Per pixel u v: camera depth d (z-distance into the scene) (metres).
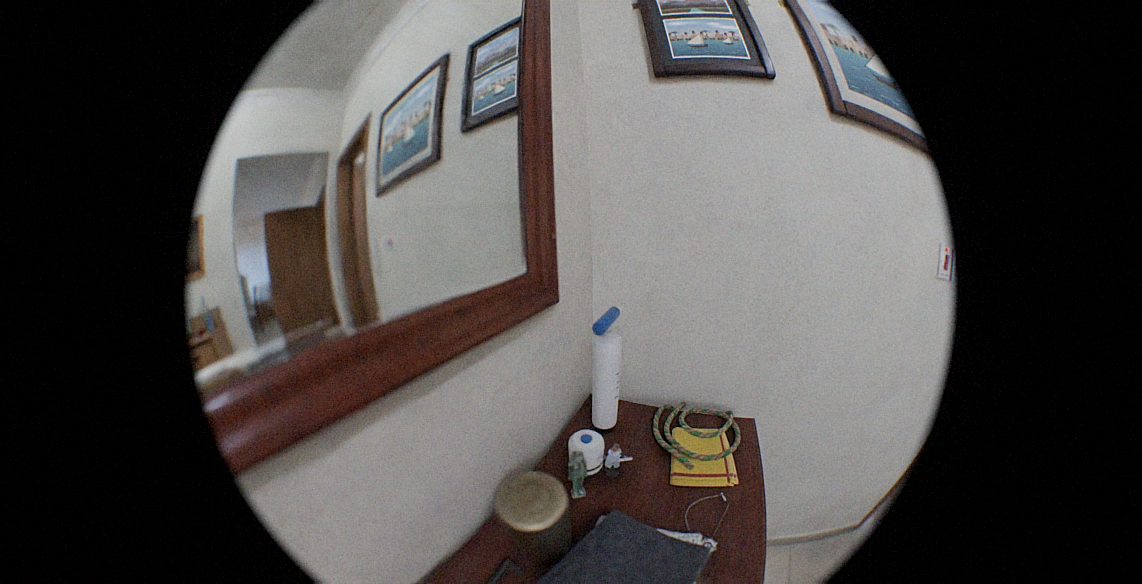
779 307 0.384
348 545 0.076
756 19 0.204
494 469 0.286
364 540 0.094
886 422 0.216
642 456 0.358
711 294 0.449
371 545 0.098
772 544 0.417
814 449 0.360
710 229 0.422
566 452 0.381
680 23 0.290
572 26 0.363
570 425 0.451
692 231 0.439
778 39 0.204
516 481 0.192
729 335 0.447
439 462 0.204
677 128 0.395
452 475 0.218
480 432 0.266
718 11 0.234
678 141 0.403
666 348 0.518
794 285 0.360
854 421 0.290
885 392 0.231
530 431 0.369
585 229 0.505
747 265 0.402
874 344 0.259
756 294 0.404
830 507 0.302
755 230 0.379
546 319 0.394
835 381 0.327
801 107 0.251
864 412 0.272
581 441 0.319
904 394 0.182
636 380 0.570
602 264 0.542
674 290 0.483
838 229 0.284
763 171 0.341
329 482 0.092
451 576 0.138
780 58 0.227
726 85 0.317
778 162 0.320
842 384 0.316
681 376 0.515
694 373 0.499
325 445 0.100
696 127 0.378
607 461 0.324
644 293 0.514
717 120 0.353
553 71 0.332
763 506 0.196
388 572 0.095
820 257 0.319
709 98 0.344
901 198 0.158
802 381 0.374
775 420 0.418
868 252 0.249
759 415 0.438
